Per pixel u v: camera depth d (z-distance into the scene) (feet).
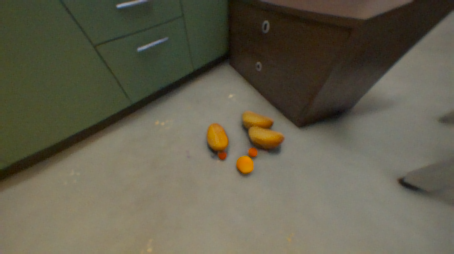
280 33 2.133
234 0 2.912
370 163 1.935
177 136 2.569
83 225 1.837
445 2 1.539
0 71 1.716
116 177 2.189
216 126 2.261
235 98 3.063
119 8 1.913
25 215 2.017
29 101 1.927
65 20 1.791
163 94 3.407
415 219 1.583
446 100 2.440
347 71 1.759
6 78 1.756
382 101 2.561
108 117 2.846
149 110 3.125
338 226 1.564
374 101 2.580
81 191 2.117
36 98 1.947
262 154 2.161
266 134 2.000
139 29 2.262
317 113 2.240
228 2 3.078
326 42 1.636
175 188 1.980
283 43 2.135
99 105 2.409
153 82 2.822
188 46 2.942
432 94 2.539
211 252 1.522
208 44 3.246
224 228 1.635
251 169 1.890
